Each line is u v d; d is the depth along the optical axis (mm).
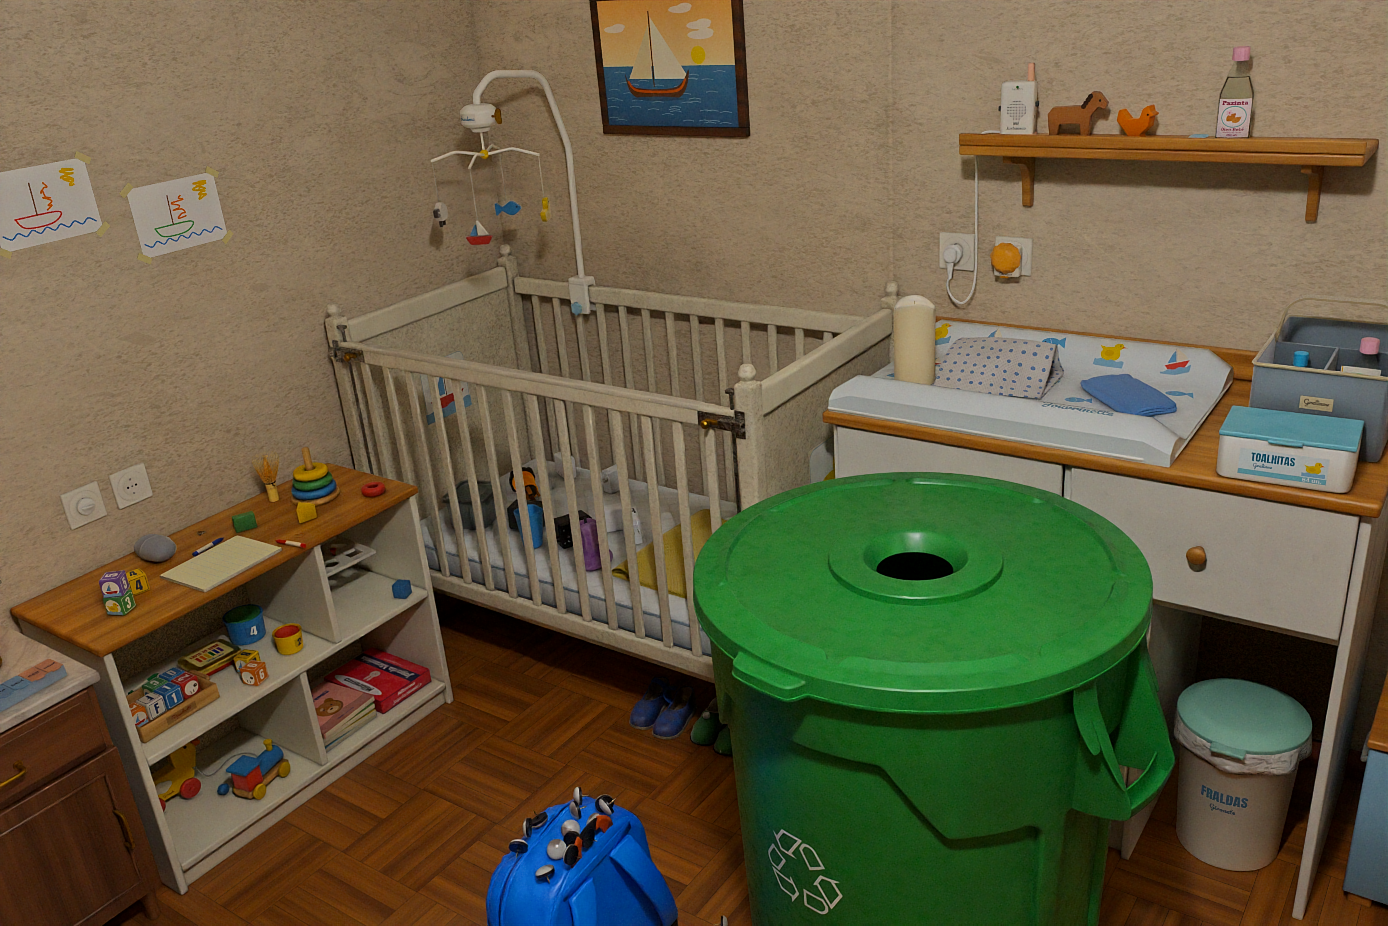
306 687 2686
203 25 2565
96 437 2531
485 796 2729
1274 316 2307
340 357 2910
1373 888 2203
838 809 1695
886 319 2679
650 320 3222
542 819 1965
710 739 2833
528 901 1857
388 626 3108
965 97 2493
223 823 2607
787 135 2769
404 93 3041
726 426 2284
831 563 1820
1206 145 2105
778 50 2700
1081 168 2411
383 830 2648
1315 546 1925
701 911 2353
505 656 3273
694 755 2809
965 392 2222
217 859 2582
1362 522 1886
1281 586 1982
